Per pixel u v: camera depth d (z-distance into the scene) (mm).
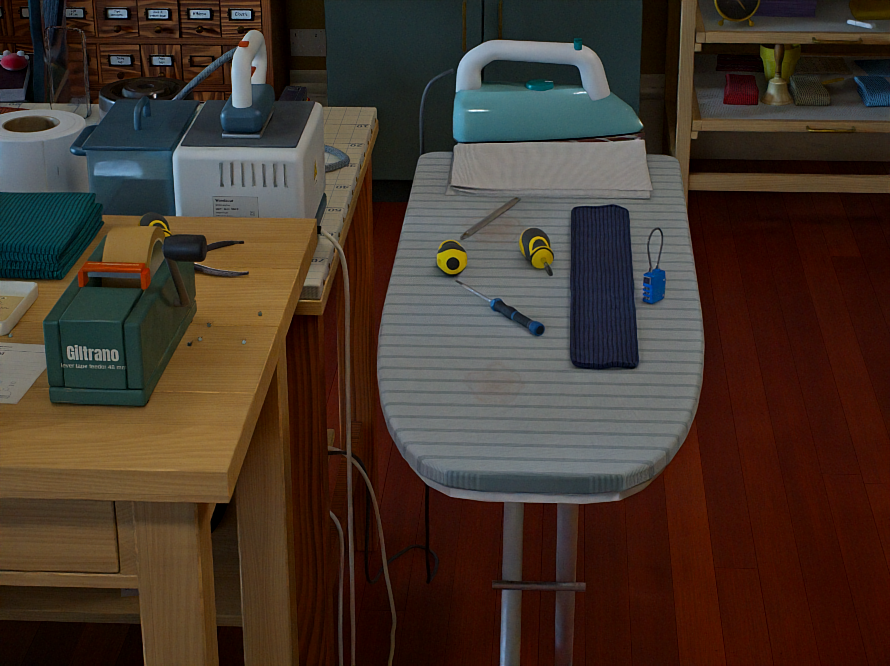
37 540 1976
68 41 5287
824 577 3453
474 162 2758
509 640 2540
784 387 4174
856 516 3655
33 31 4460
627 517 3656
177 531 1953
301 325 2634
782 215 5145
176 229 2485
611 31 4968
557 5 4950
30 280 2329
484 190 2656
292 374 2664
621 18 4953
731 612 3348
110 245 2104
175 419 1982
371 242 3342
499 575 3466
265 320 2214
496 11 4966
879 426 4000
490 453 1953
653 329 2234
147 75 5310
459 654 3234
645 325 2245
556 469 1920
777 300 4615
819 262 4836
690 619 3329
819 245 4943
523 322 2235
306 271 2427
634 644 3258
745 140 5547
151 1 5224
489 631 3298
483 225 2536
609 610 3357
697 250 4916
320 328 2660
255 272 2348
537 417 2027
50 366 1992
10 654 3242
